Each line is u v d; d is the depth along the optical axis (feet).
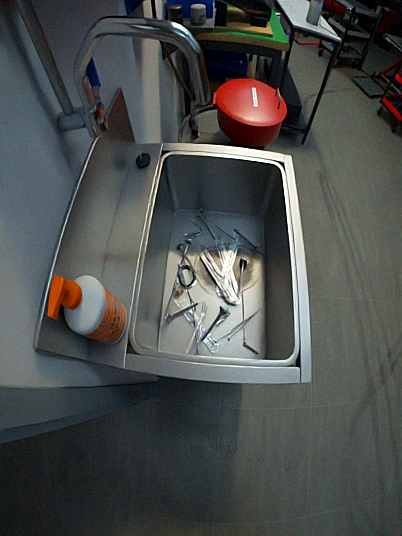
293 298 1.547
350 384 3.909
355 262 4.808
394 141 6.709
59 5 0.666
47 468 3.172
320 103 6.953
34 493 2.942
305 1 4.364
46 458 3.239
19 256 0.772
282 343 1.710
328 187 5.521
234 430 3.675
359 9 5.730
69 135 1.036
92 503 3.059
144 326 1.701
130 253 1.624
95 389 1.486
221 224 2.627
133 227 1.696
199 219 2.643
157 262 2.037
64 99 0.804
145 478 3.327
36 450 3.261
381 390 3.831
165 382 3.926
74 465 3.274
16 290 0.760
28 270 0.838
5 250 0.683
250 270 2.447
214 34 2.935
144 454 3.476
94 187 1.341
